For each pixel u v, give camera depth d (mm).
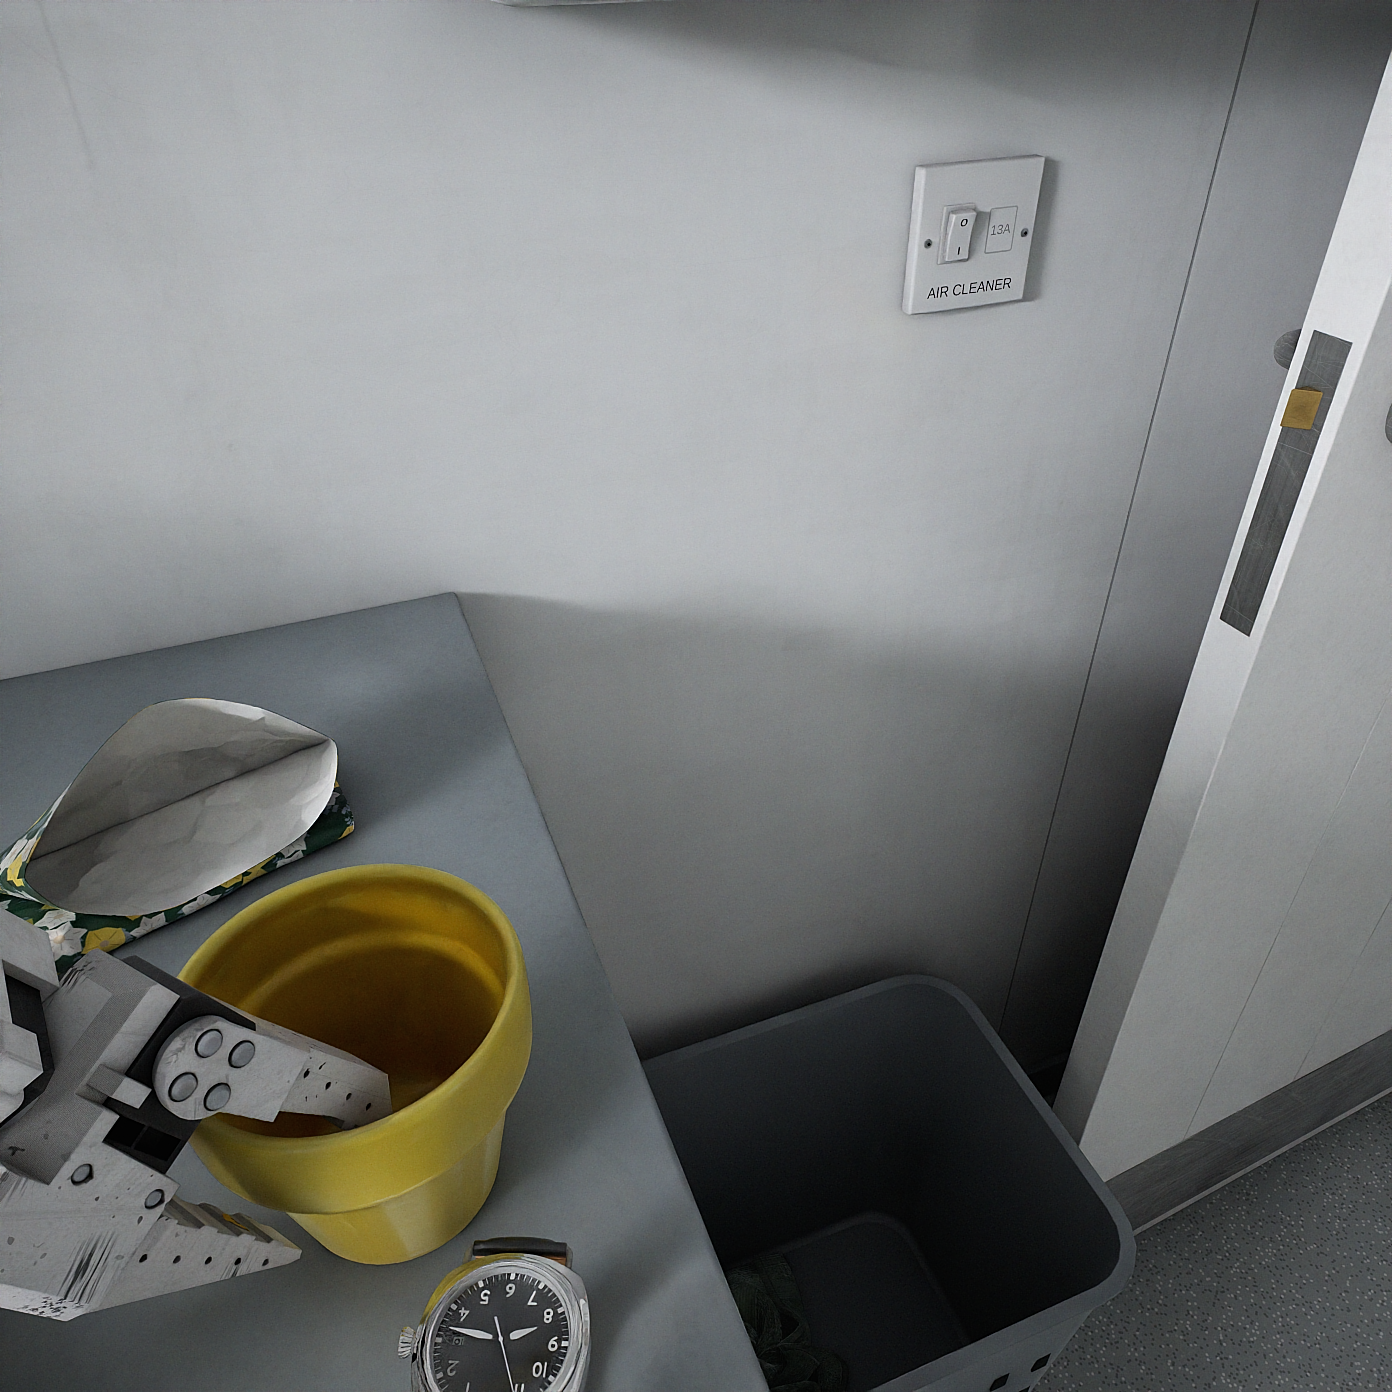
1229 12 658
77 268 514
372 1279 339
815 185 623
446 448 630
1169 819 780
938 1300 1155
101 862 473
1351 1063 1232
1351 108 729
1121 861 1159
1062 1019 1312
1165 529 894
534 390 630
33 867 470
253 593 636
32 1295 218
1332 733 774
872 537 784
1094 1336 1157
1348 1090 1287
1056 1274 948
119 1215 229
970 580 844
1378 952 1071
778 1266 1178
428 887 349
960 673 900
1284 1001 1030
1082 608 910
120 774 482
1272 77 694
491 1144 334
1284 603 655
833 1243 1205
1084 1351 1145
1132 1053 937
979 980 1189
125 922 441
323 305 563
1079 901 1173
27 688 599
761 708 839
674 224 606
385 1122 276
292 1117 356
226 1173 284
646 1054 1038
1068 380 770
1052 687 954
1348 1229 1247
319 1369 318
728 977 1017
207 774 514
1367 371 569
